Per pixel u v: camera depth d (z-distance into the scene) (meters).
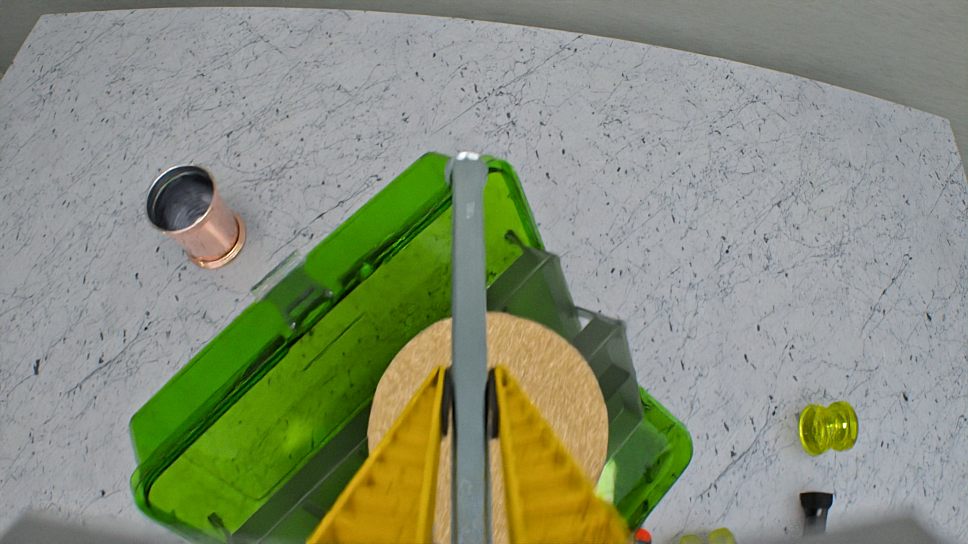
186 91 0.726
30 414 0.554
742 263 0.648
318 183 0.673
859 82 0.903
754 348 0.610
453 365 0.176
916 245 0.667
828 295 0.636
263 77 0.734
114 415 0.561
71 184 0.668
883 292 0.639
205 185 0.594
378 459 0.125
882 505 0.540
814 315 0.626
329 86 0.729
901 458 0.560
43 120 0.710
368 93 0.725
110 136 0.697
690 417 0.580
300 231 0.649
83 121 0.708
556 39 0.769
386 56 0.750
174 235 0.540
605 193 0.677
